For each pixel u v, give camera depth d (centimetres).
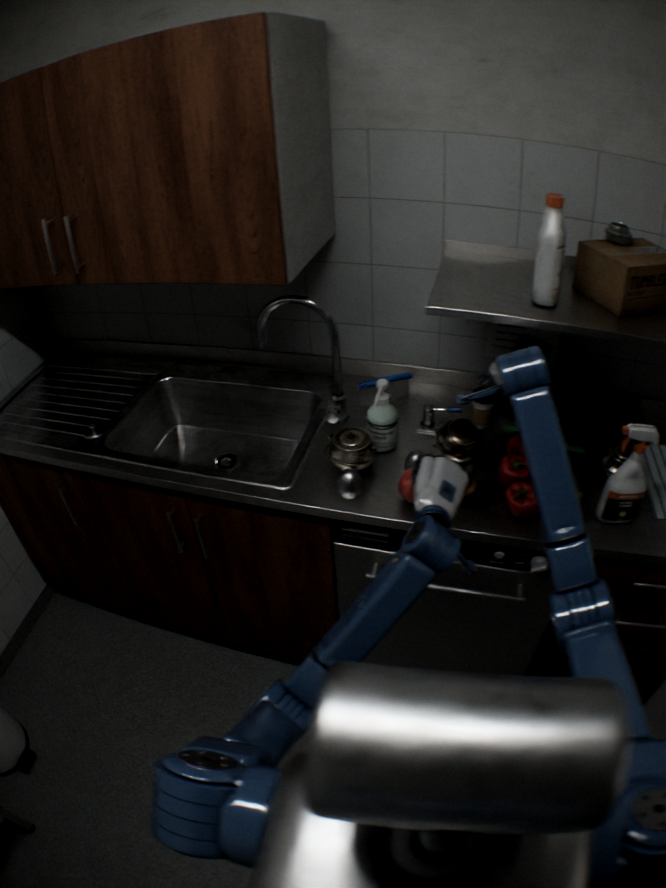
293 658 199.4
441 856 37.4
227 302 174.3
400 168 133.8
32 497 173.6
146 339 192.4
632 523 122.6
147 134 104.0
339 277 159.1
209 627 191.2
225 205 111.5
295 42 98.5
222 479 142.3
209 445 183.5
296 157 112.8
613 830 42.4
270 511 141.3
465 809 27.9
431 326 161.1
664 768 50.1
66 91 99.4
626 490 116.2
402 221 143.3
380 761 29.1
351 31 112.4
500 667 160.2
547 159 120.9
